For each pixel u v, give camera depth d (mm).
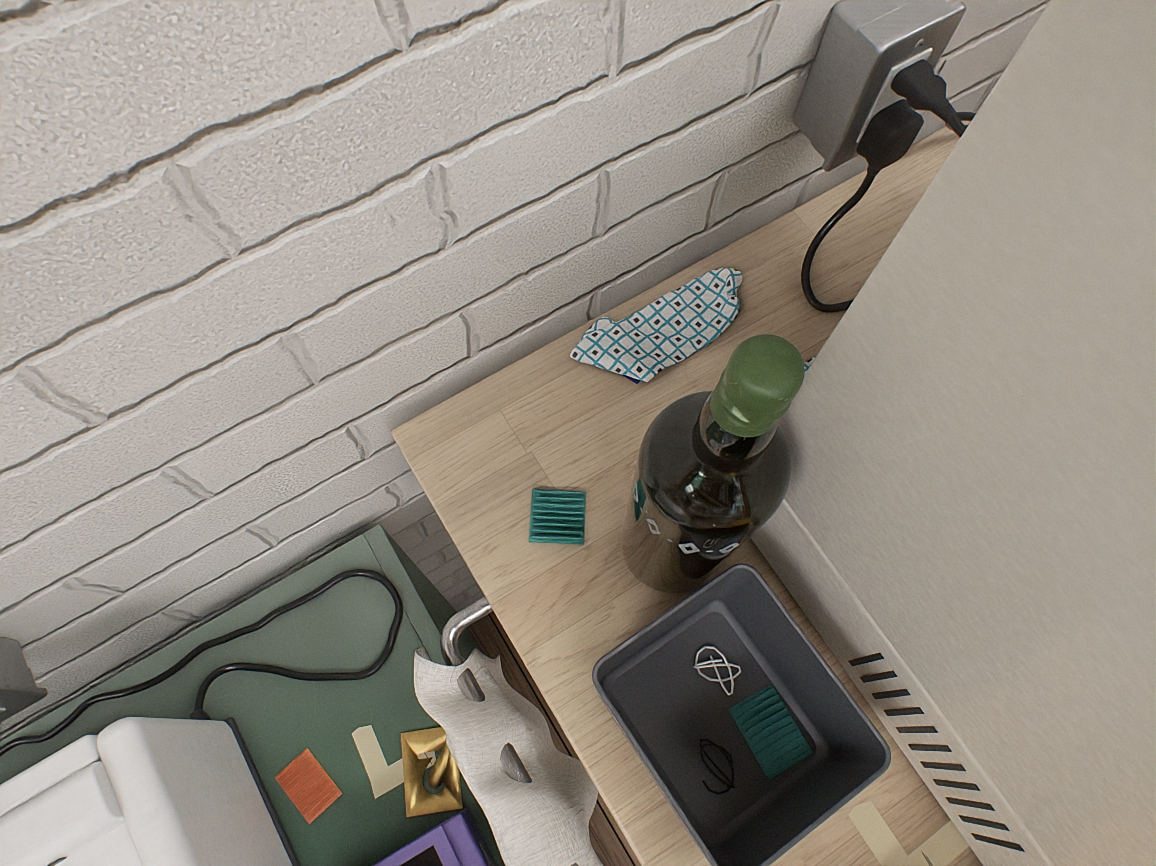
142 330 402
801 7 484
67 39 267
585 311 675
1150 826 314
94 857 505
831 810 434
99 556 565
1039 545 288
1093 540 262
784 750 524
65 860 504
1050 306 229
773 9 470
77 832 490
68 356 389
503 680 777
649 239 629
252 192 368
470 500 588
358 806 677
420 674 603
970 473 302
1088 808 348
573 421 612
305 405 551
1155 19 166
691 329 638
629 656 538
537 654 549
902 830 512
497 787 576
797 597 541
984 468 293
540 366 628
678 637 551
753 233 674
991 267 241
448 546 1039
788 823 457
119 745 517
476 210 474
